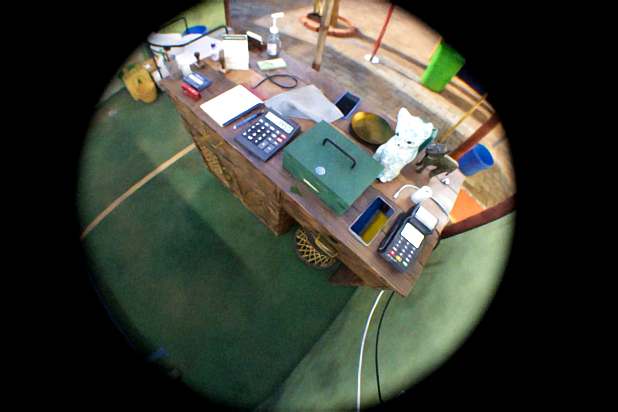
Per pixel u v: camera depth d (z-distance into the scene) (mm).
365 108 794
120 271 1178
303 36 2624
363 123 750
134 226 1315
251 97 735
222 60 751
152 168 1518
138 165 1516
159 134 1663
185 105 712
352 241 554
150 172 1502
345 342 872
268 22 2745
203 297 1189
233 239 1361
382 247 526
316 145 568
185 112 831
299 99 770
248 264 1304
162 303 1141
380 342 664
